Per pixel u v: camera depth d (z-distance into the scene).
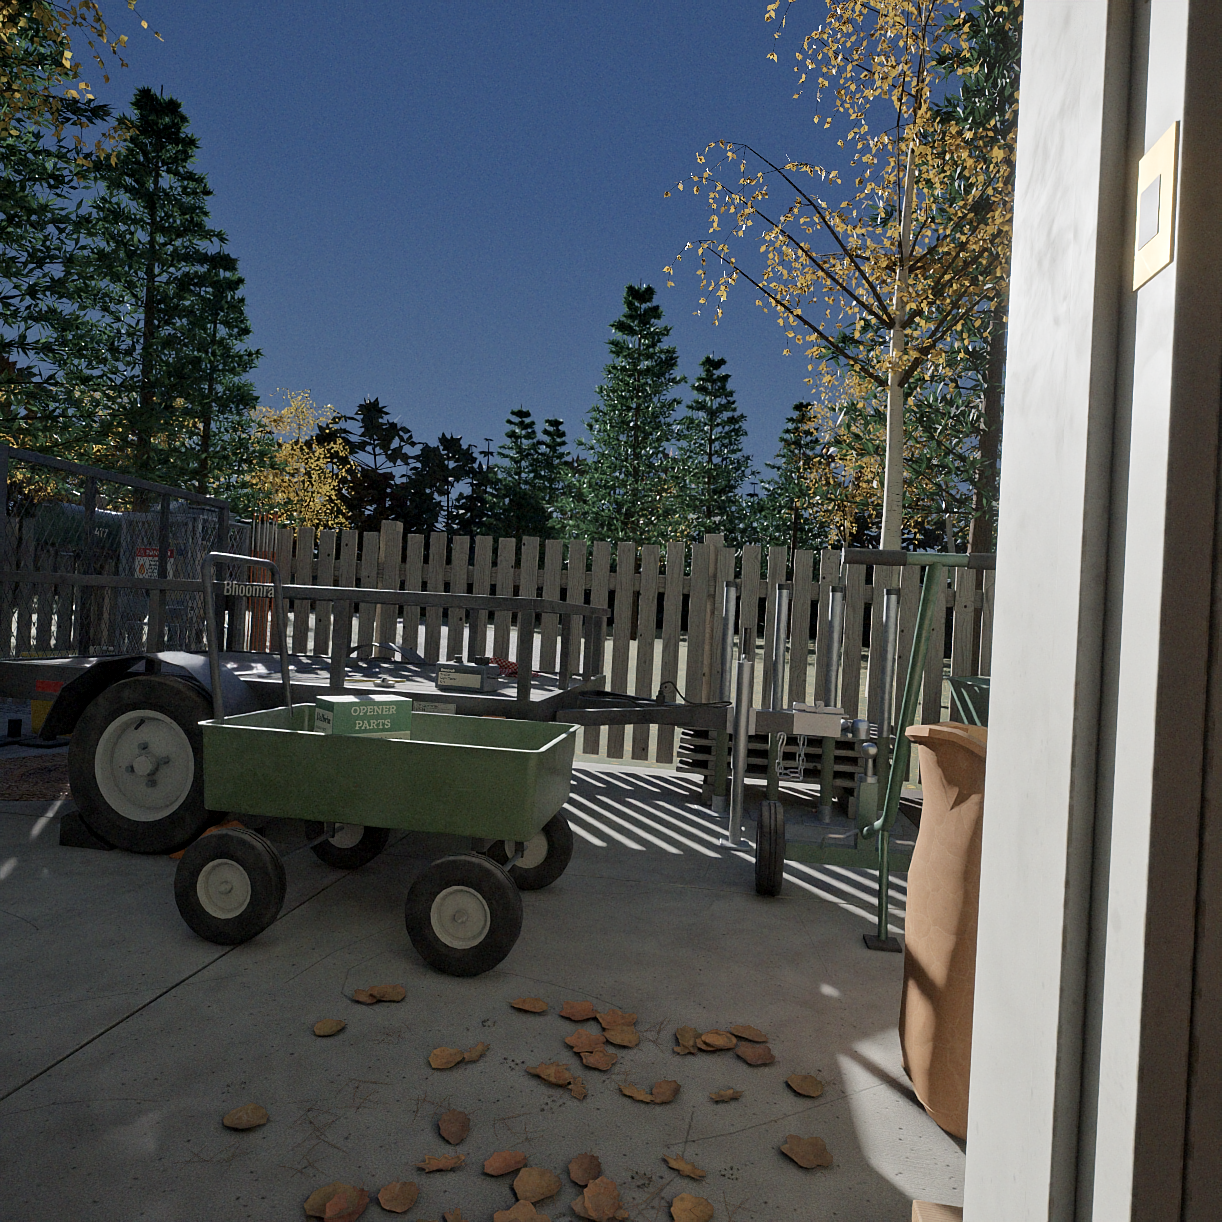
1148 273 0.343
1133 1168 0.319
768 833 2.141
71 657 2.886
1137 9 0.368
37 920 1.779
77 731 2.299
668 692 3.986
